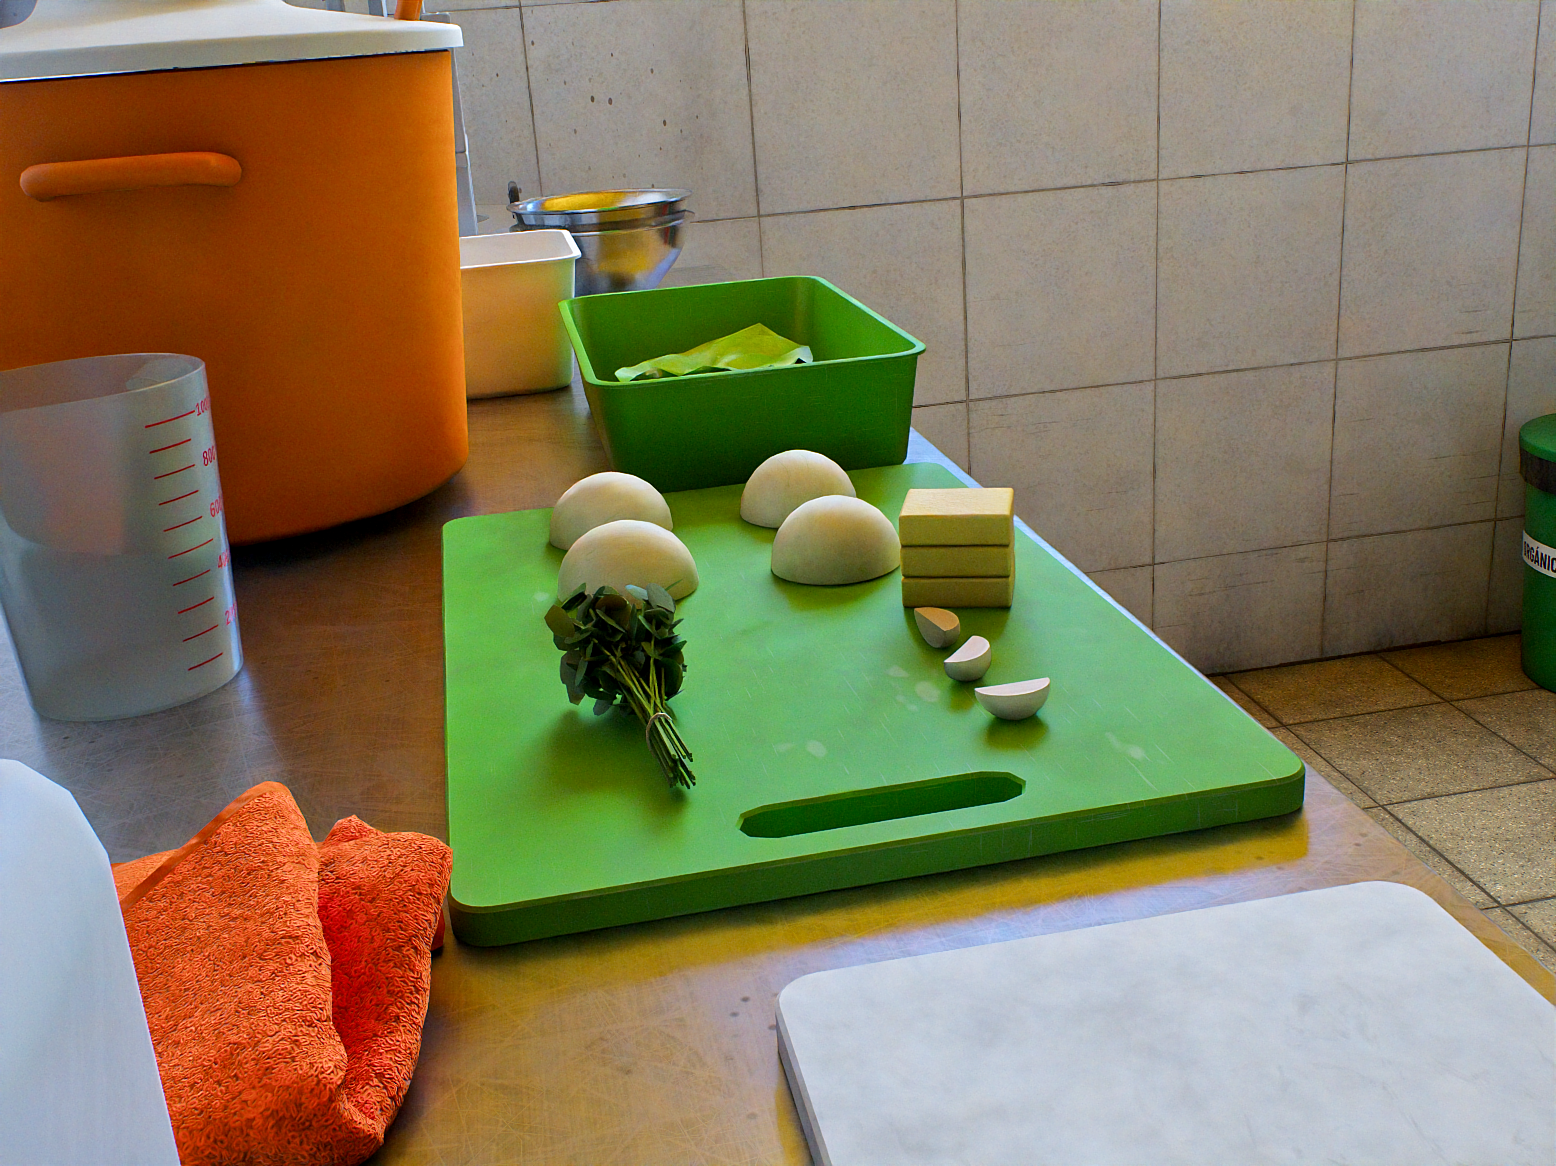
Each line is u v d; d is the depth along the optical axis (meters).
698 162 2.427
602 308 1.249
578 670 0.626
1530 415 2.829
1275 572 2.835
